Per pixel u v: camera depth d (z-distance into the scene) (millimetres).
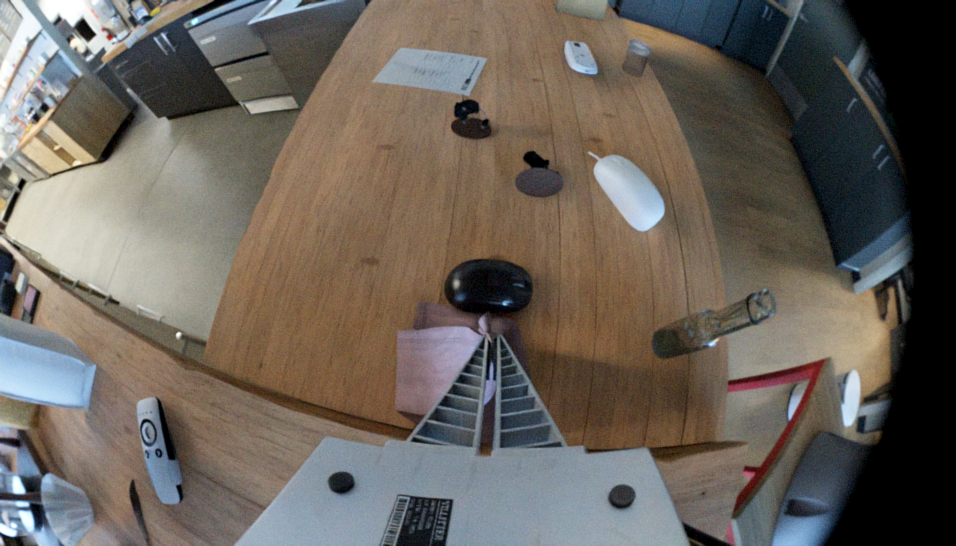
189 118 2254
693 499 146
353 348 337
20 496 156
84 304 399
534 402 111
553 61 470
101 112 2273
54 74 1609
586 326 295
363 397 313
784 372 262
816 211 805
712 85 1398
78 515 200
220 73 1593
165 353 324
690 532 66
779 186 983
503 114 432
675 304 275
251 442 264
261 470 250
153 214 1830
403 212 394
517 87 452
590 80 436
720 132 1236
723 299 256
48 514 177
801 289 736
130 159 2288
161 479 237
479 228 365
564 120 408
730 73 1420
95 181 2379
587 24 516
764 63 1221
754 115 1215
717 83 1398
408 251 371
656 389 246
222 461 259
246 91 1736
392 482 60
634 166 319
